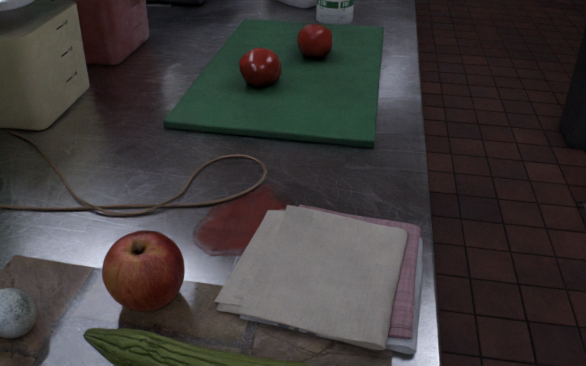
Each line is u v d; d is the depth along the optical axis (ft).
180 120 2.363
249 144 2.271
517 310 5.257
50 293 1.544
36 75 2.219
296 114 2.416
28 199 1.935
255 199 1.939
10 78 2.188
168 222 1.827
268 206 1.901
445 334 5.015
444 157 7.663
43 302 1.514
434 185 7.073
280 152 2.217
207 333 1.427
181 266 1.447
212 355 1.237
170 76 2.872
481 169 7.399
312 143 2.279
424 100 9.225
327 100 2.537
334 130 2.291
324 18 3.593
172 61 3.050
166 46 3.251
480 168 7.420
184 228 1.800
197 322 1.458
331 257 1.623
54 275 1.606
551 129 8.367
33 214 1.862
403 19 3.699
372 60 2.959
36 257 1.677
